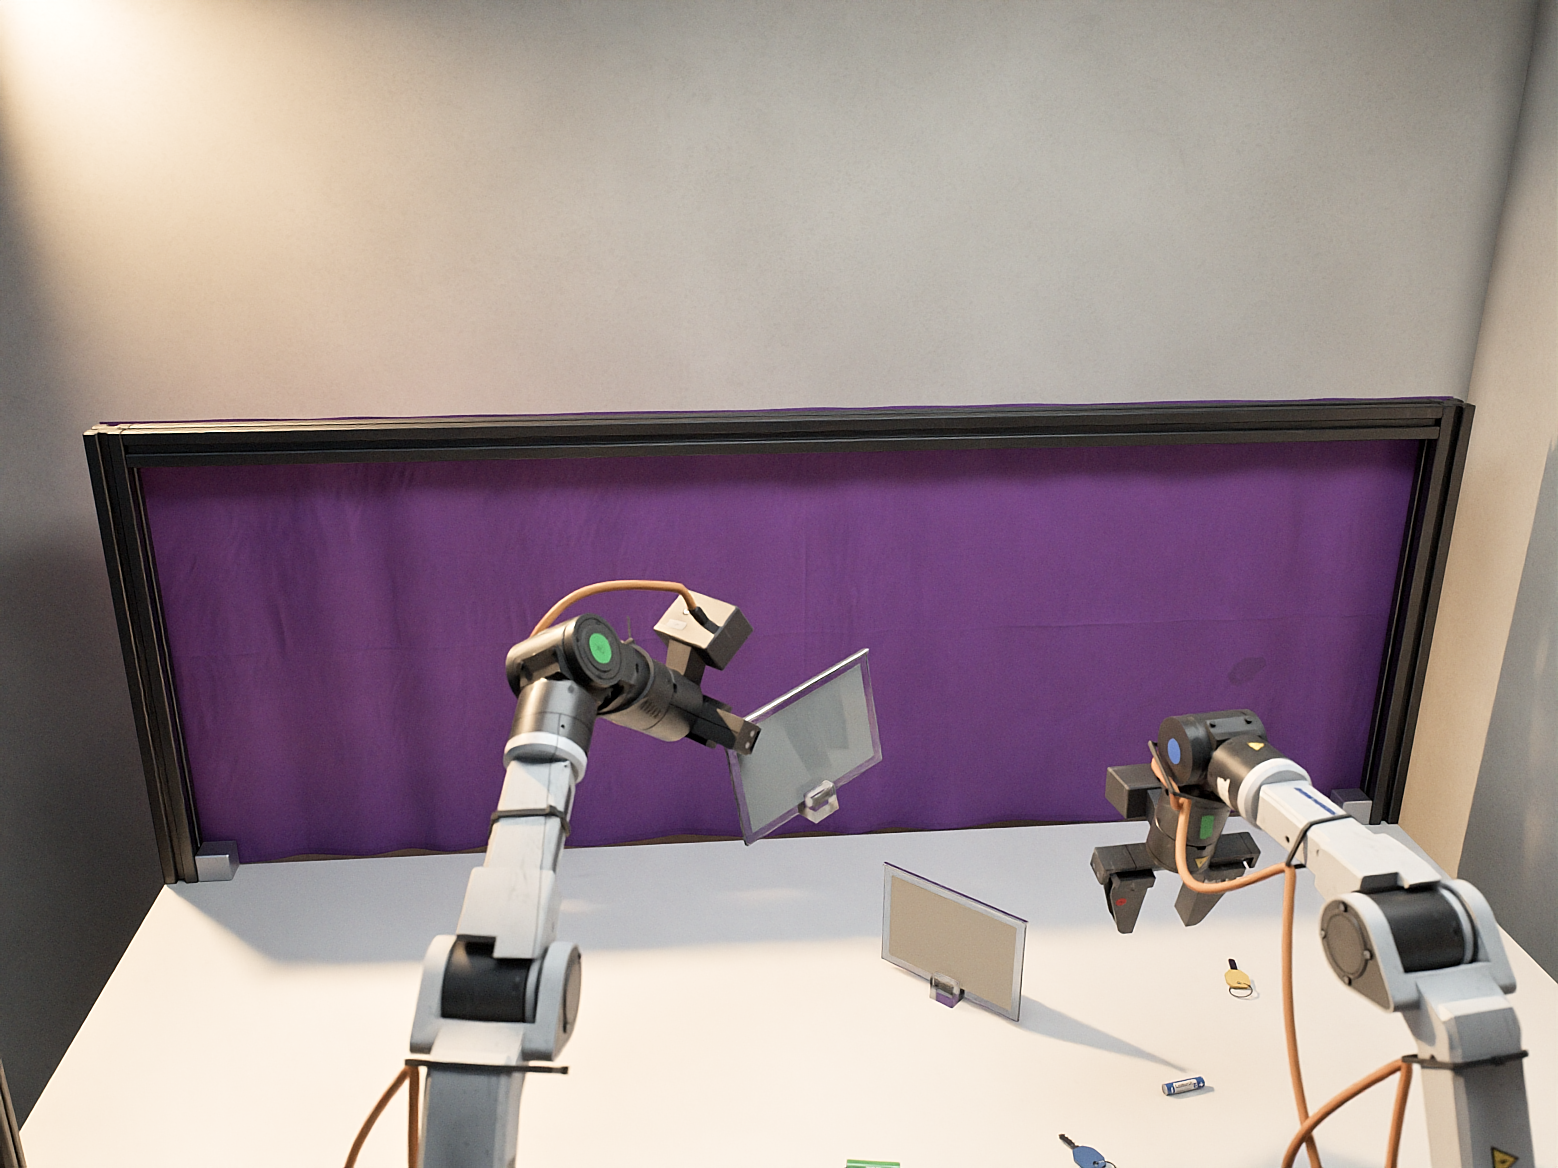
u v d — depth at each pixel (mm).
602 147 1625
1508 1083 828
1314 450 1646
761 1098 1307
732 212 1664
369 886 1645
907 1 1596
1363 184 1716
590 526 1592
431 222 1639
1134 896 1209
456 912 1594
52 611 1770
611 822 1726
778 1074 1339
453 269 1661
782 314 1713
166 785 1610
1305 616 1728
